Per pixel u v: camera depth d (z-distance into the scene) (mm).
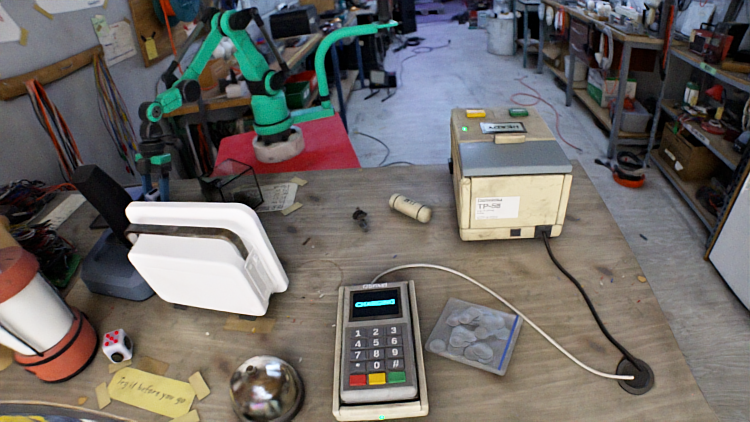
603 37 2369
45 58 951
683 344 1287
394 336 403
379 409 351
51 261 575
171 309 511
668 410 317
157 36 1522
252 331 474
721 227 1489
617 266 495
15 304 343
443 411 368
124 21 1298
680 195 2073
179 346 457
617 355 385
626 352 378
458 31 6053
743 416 1033
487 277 513
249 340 462
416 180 723
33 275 360
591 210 600
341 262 565
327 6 3658
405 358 380
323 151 1062
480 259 542
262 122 999
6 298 331
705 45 1653
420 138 2959
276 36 2684
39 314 366
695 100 1848
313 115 1078
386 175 747
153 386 404
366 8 3699
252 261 446
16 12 873
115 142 1288
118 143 1340
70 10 1025
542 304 464
